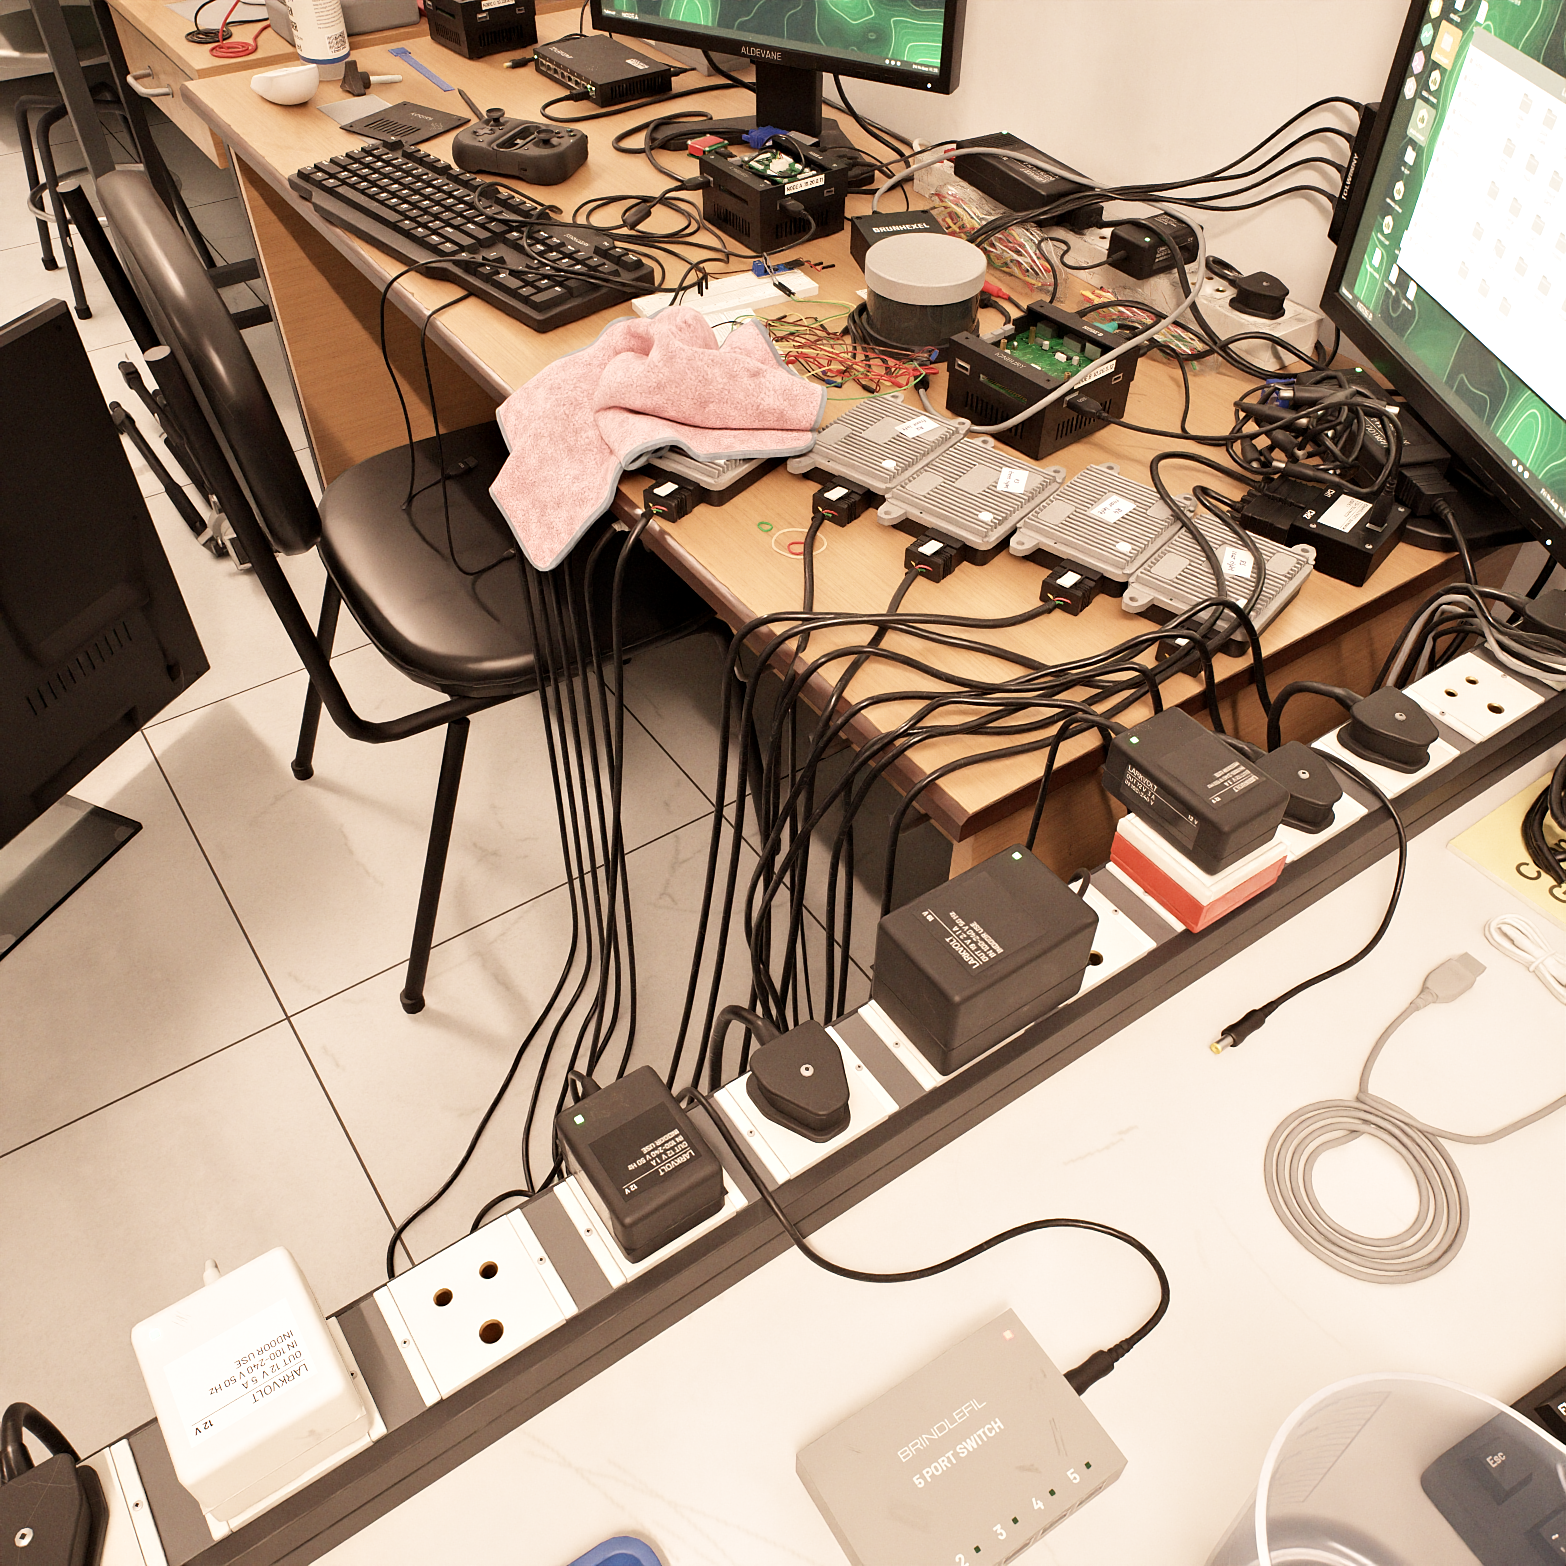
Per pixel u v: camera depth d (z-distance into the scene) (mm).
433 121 1541
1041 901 570
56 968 1619
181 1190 1415
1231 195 1183
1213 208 1194
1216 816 597
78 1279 1346
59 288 2902
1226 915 644
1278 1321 547
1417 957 679
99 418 1626
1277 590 878
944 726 813
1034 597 921
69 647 1665
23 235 3092
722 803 1002
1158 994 645
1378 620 1001
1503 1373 533
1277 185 1171
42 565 1613
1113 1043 642
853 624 874
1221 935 646
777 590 925
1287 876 662
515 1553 486
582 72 1591
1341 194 1067
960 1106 582
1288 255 1190
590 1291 512
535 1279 512
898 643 885
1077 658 875
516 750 1890
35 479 1569
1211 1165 597
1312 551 921
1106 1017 622
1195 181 1193
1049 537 928
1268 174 1174
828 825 1791
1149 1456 511
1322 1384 530
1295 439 956
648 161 1470
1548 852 709
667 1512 496
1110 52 1261
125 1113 1480
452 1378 486
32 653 1628
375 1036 1552
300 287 1833
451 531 1474
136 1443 473
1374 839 695
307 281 1834
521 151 1404
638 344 1013
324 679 1256
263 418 1063
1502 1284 559
